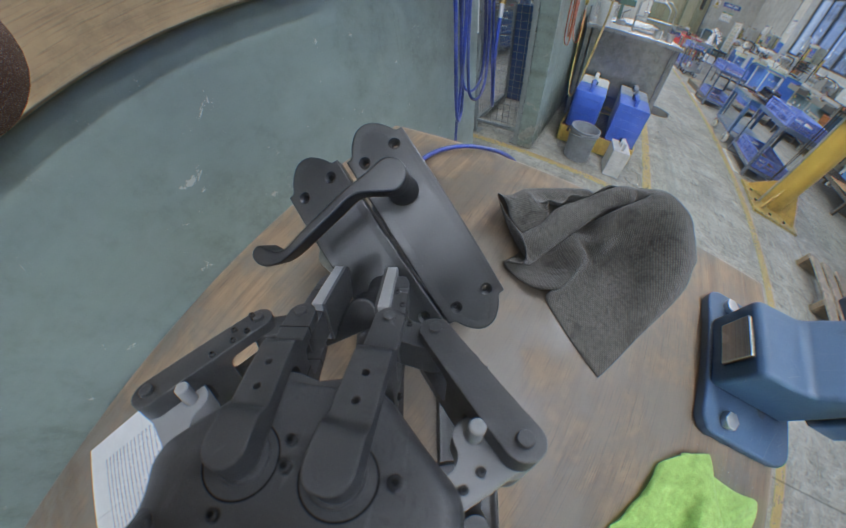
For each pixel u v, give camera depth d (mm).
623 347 189
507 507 133
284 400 57
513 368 196
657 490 111
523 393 183
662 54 1246
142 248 184
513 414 56
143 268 191
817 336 87
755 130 2182
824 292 674
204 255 256
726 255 1074
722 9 4724
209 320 241
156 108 148
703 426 129
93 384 156
